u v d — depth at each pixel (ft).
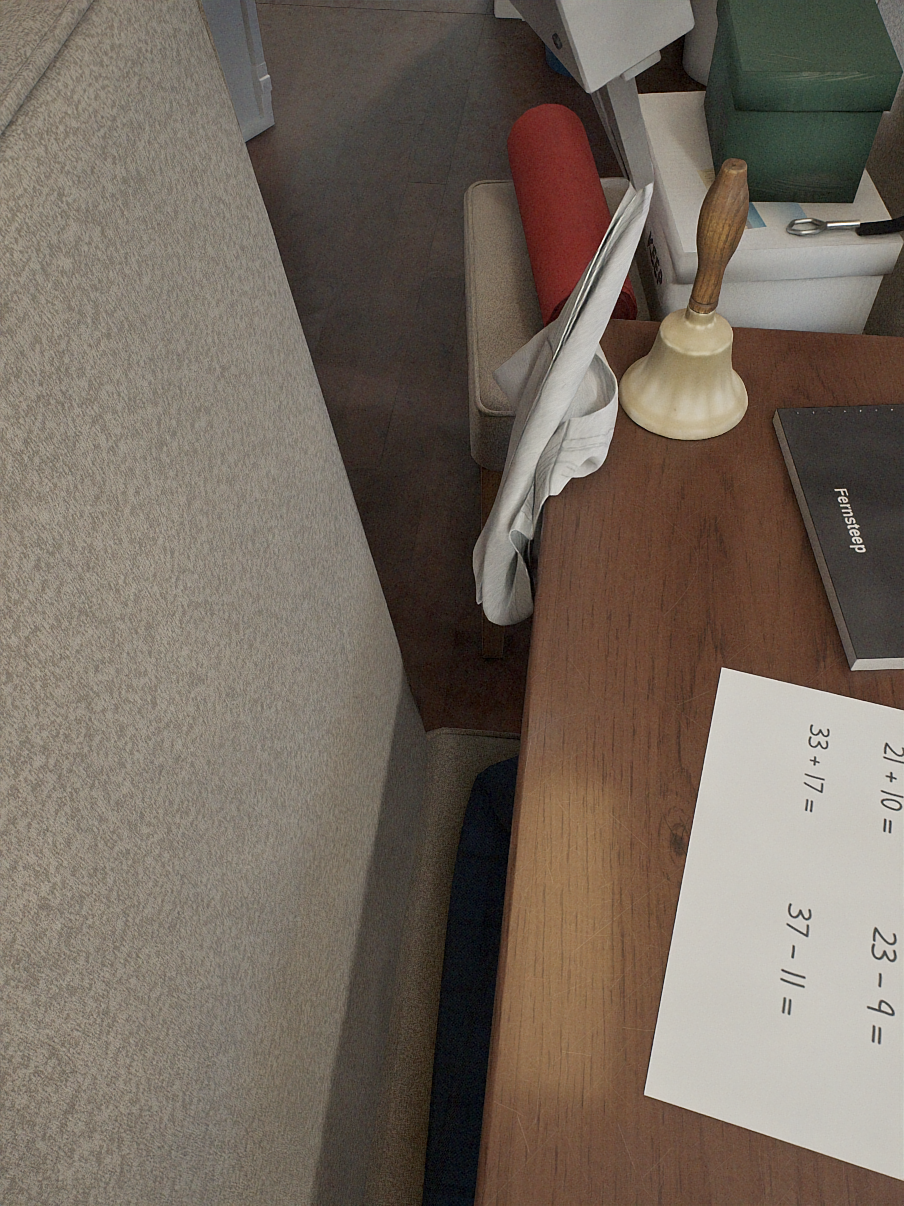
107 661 1.096
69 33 1.075
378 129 7.688
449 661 4.819
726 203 1.817
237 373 1.413
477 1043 2.172
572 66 1.409
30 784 0.960
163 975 1.224
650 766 1.680
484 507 4.000
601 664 1.801
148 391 1.162
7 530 0.928
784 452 2.092
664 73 8.131
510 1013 1.450
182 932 1.284
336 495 1.923
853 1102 1.376
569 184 3.800
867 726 1.717
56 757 0.999
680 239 3.309
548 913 1.535
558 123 4.060
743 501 2.028
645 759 1.688
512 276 4.006
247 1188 1.522
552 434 2.085
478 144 7.547
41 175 1.001
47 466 0.984
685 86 8.006
